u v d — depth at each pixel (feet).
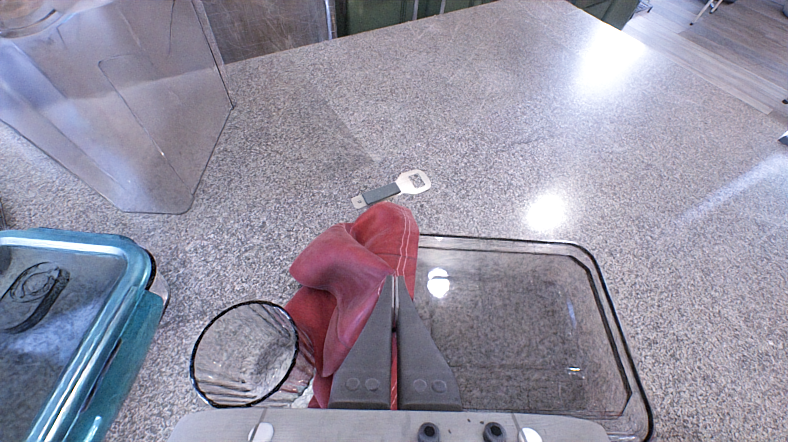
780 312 1.178
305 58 1.793
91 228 1.104
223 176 1.282
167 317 0.967
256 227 1.167
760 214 1.450
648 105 1.858
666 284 1.198
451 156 1.469
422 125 1.570
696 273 1.238
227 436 0.248
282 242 1.144
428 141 1.510
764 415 0.973
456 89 1.765
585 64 2.053
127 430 0.809
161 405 0.845
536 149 1.551
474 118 1.639
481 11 2.338
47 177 1.201
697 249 1.304
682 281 1.212
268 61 1.744
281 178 1.304
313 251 0.923
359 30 2.934
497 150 1.521
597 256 1.239
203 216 1.172
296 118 1.512
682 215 1.401
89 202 1.159
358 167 1.377
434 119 1.604
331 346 0.729
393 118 1.579
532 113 1.709
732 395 0.997
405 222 1.065
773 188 1.557
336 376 0.336
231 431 0.252
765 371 1.049
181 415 0.837
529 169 1.470
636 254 1.261
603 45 2.222
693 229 1.362
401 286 0.547
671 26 8.031
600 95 1.869
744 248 1.330
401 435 0.255
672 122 1.786
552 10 2.465
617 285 1.176
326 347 0.768
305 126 1.488
